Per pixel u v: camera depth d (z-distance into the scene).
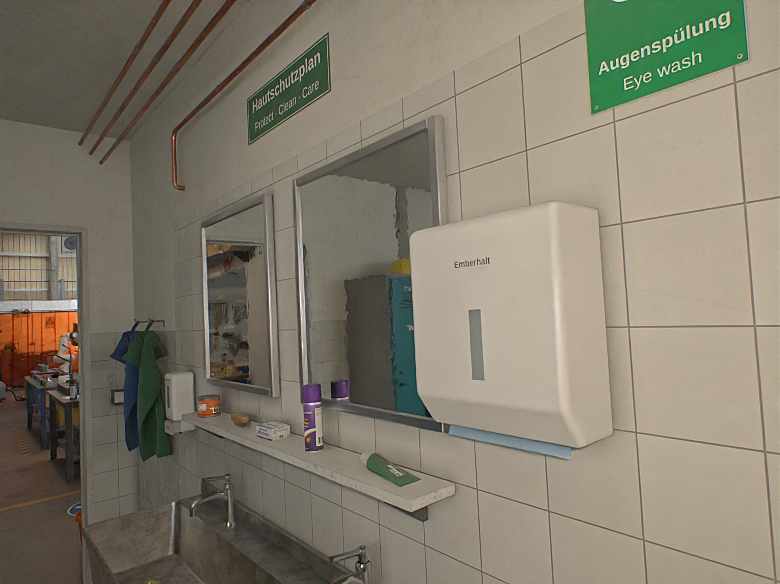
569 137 0.784
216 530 1.637
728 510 0.624
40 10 1.665
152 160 2.540
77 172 2.702
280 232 1.502
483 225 0.750
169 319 2.349
